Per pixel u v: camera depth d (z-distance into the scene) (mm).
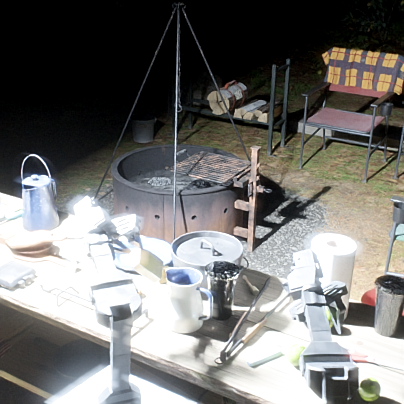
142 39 7366
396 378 1606
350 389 1177
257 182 3641
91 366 2308
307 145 5644
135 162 4133
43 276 2029
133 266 1652
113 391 1422
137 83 7386
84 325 1790
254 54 9237
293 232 4063
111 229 1589
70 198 4481
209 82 6894
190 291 1715
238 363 1649
